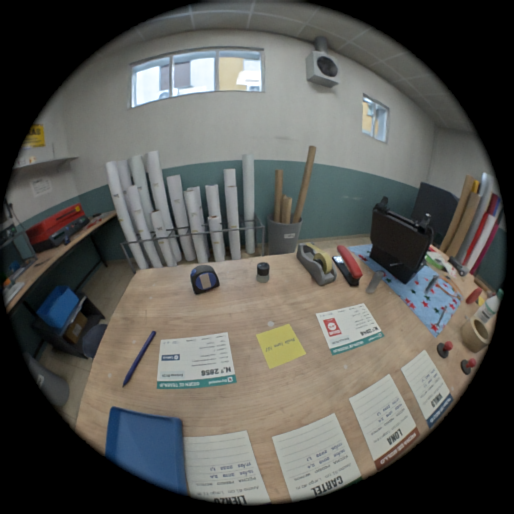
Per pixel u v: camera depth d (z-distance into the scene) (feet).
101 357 0.611
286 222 5.525
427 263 1.423
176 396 0.547
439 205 3.092
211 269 1.213
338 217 7.228
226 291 1.260
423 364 0.487
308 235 7.493
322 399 0.534
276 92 3.803
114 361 0.622
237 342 0.874
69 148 2.790
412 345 0.639
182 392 0.573
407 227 0.903
